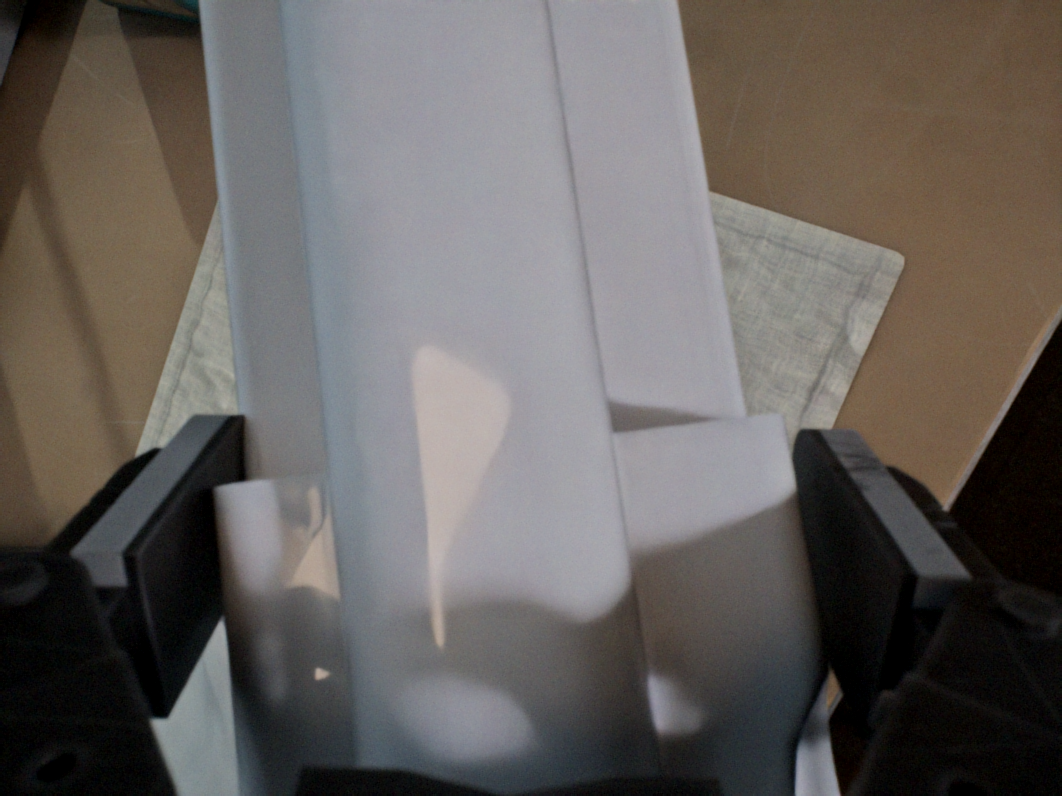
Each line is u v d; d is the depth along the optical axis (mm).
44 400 438
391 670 88
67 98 429
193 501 101
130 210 417
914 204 298
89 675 62
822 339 308
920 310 298
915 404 299
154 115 411
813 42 309
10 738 57
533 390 91
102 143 422
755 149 316
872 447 304
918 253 298
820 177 309
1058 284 284
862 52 303
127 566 88
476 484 89
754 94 316
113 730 58
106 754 56
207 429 113
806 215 311
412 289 92
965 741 58
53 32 432
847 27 305
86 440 429
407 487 89
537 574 88
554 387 92
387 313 92
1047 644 75
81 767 55
